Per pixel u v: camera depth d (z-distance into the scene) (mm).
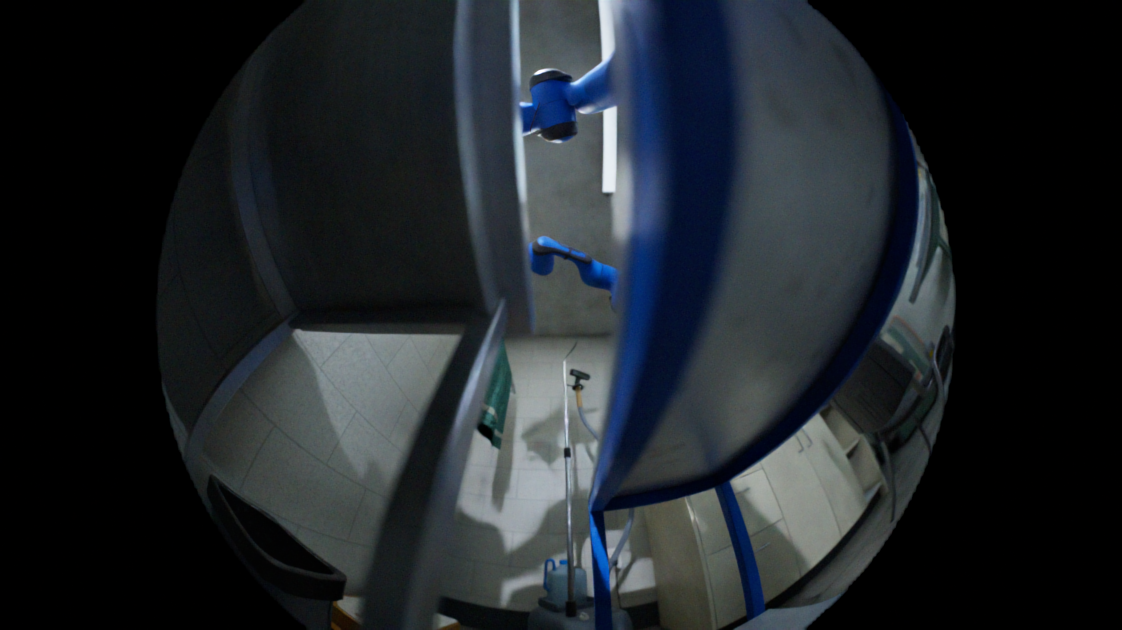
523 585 617
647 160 60
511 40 116
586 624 278
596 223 1734
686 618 260
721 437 235
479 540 813
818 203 69
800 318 118
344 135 147
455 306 285
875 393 227
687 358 92
